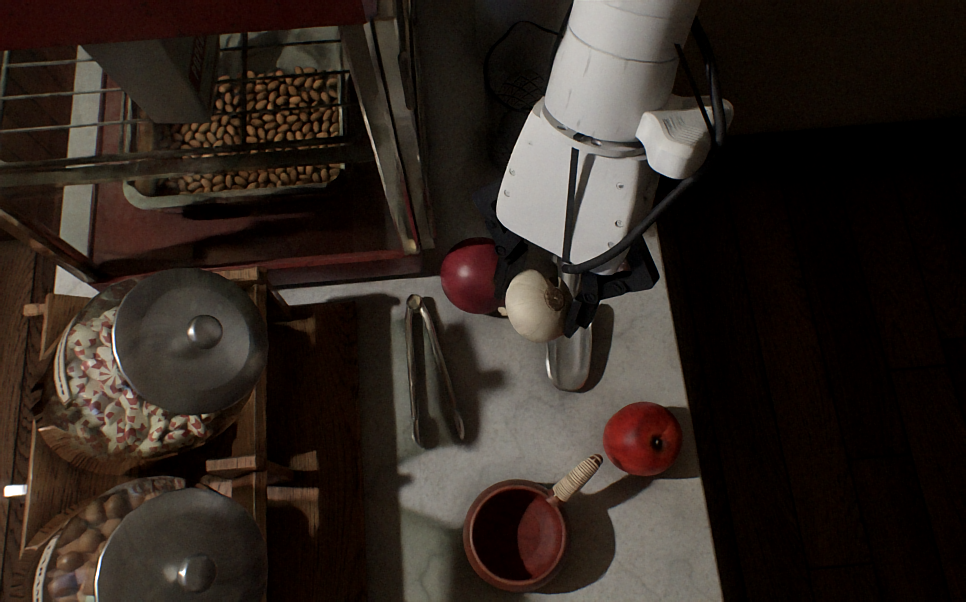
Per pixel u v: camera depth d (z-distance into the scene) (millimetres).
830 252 1814
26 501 661
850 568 1584
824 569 1583
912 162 1867
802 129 1697
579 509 758
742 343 1741
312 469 759
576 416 788
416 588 734
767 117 1633
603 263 525
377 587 734
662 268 842
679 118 467
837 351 1735
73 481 683
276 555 733
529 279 593
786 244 1820
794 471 1648
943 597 1566
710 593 733
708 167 469
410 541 748
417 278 837
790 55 1424
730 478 1643
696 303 1772
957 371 1720
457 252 773
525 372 803
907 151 1807
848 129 1695
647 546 747
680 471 770
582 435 782
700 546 747
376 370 804
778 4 1281
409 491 764
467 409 790
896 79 1537
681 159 440
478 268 760
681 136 448
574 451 776
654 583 736
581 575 738
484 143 892
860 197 1861
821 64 1461
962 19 1367
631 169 488
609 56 443
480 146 891
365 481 767
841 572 1581
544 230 545
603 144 481
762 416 1687
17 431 1676
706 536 750
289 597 720
